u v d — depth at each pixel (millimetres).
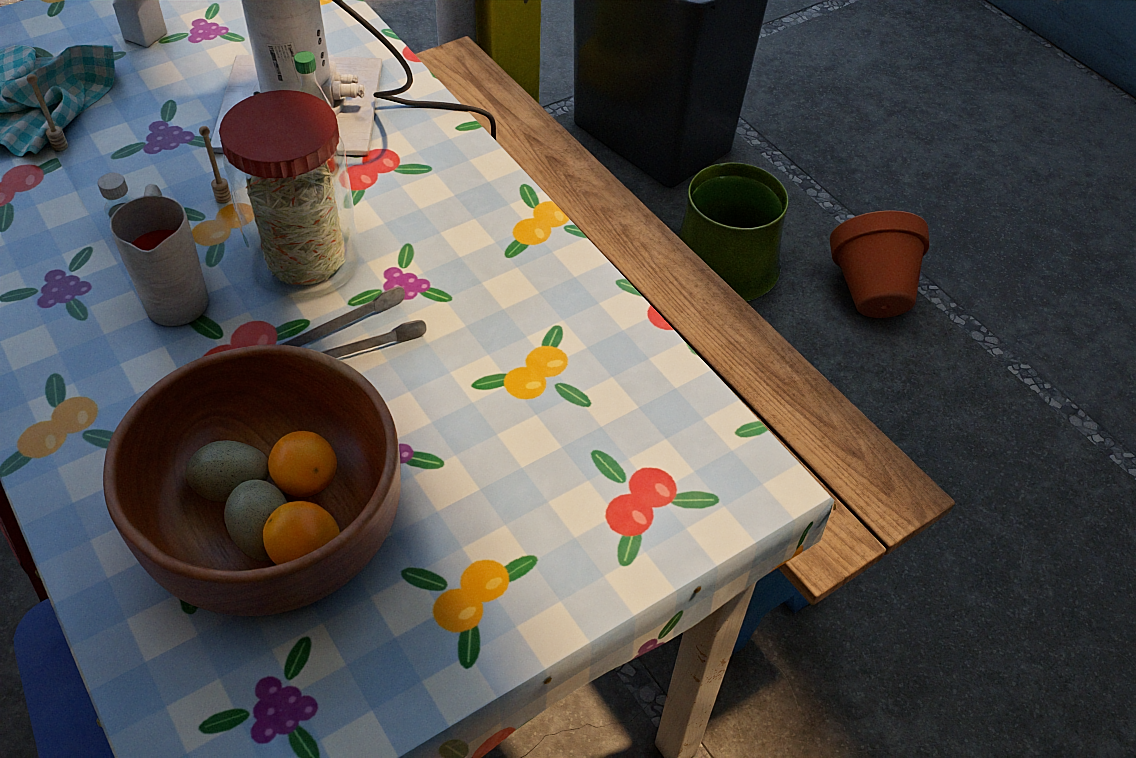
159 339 1237
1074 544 1986
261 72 1424
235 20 1626
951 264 2426
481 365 1232
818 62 2880
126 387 1193
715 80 2370
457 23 2217
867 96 2797
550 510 1117
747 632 1784
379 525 1008
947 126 2733
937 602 1902
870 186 2579
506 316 1280
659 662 1812
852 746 1736
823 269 2401
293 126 1165
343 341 1246
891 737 1748
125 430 1031
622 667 1807
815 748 1732
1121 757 1742
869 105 2774
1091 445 2128
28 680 1294
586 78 2536
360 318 1269
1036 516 2021
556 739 1725
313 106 1188
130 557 1064
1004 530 1999
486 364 1233
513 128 1968
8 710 1719
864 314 2296
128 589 1043
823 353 2249
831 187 2572
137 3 1529
